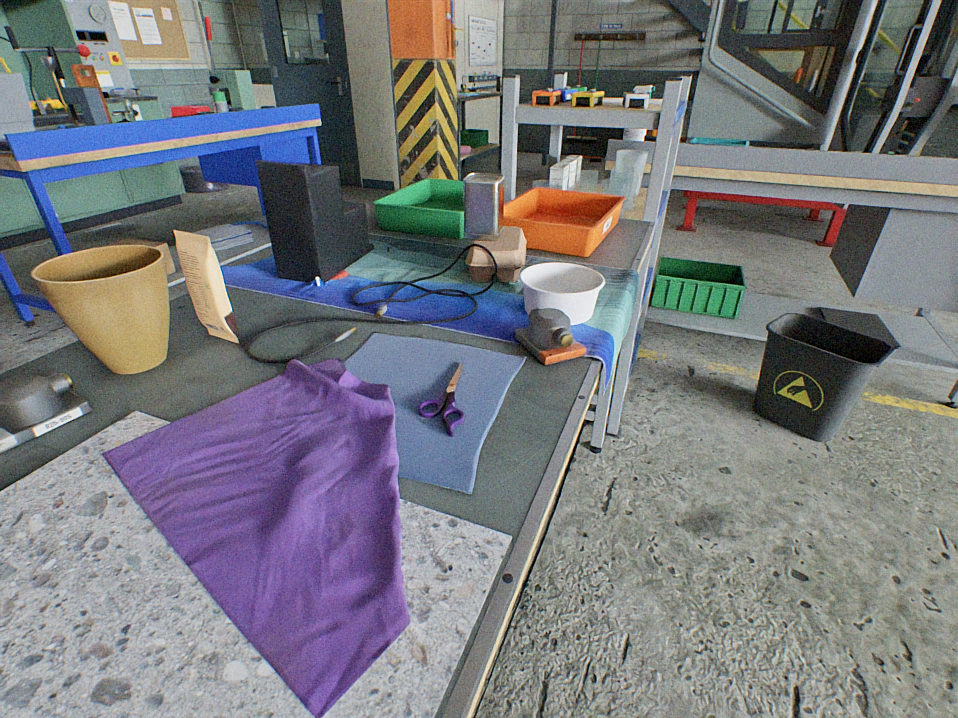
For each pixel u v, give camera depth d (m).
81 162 2.198
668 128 1.371
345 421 0.629
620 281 1.039
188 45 5.414
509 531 0.487
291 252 0.998
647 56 6.705
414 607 0.416
